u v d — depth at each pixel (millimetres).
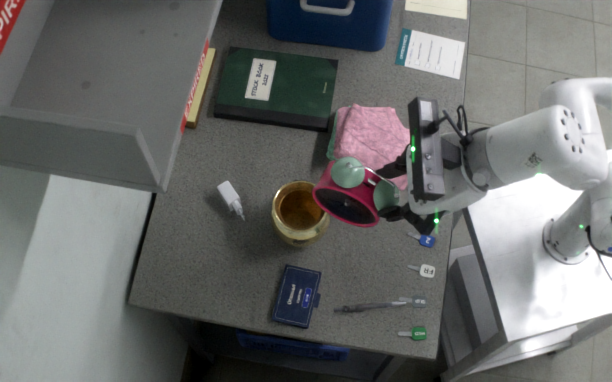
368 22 1420
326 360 1892
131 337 1412
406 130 1416
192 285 1314
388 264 1333
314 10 1353
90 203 1060
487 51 2578
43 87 742
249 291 1311
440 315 1294
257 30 1543
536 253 1468
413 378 2108
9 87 722
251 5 1571
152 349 1608
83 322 1106
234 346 1905
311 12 1418
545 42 2602
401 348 1269
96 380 1213
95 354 1190
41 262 904
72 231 1003
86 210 1048
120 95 737
